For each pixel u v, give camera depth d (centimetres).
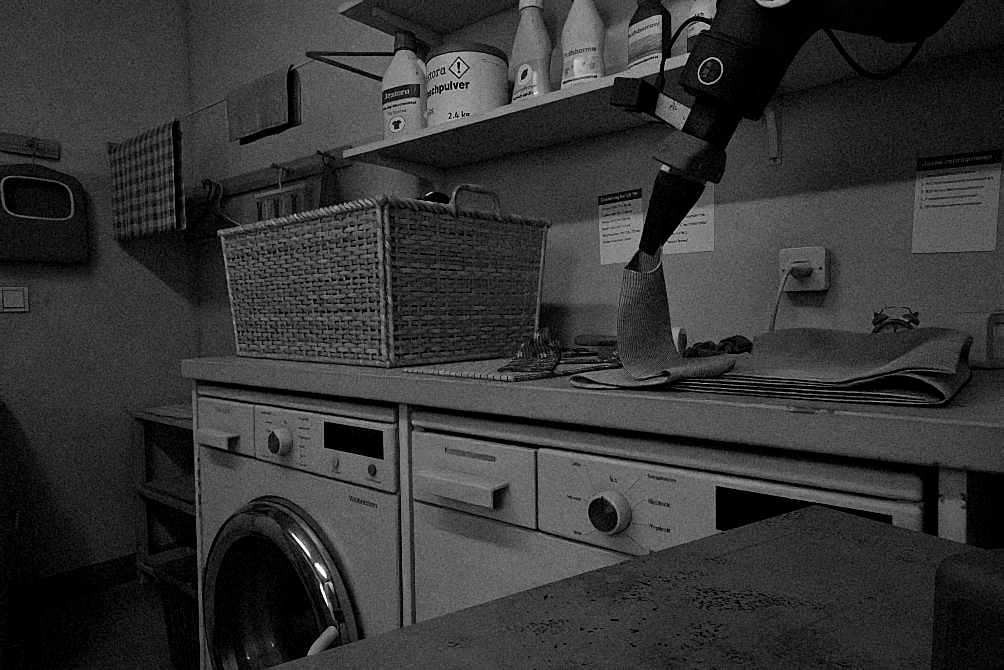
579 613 23.2
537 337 96.9
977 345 84.0
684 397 61.9
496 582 80.6
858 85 107.9
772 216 117.4
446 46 138.0
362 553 97.9
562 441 73.0
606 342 110.1
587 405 68.5
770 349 86.5
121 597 230.3
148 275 247.4
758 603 23.8
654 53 114.9
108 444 238.0
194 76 255.0
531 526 76.2
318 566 99.8
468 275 110.8
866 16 52.2
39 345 221.5
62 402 226.9
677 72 103.6
